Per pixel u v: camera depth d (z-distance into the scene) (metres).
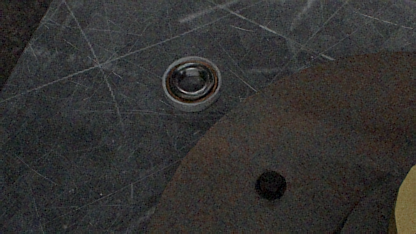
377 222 0.307
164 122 0.397
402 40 0.414
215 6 0.433
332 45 0.415
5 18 1.547
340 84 0.376
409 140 0.355
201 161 0.360
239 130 0.367
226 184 0.351
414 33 0.416
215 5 0.434
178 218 0.346
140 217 0.371
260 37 0.420
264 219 0.339
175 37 0.424
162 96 0.405
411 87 0.371
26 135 0.398
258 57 0.414
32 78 0.416
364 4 0.428
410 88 0.371
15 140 0.397
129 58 0.419
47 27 0.433
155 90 0.407
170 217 0.347
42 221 0.372
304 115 0.366
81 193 0.379
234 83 0.406
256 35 0.421
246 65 0.412
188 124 0.395
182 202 0.350
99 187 0.380
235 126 0.368
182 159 0.385
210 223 0.341
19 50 1.504
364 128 0.360
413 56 0.384
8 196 0.380
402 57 0.384
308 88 0.376
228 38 0.421
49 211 0.375
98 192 0.379
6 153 0.393
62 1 0.442
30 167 0.388
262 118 0.369
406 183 0.260
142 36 0.426
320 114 0.366
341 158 0.352
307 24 0.423
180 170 0.359
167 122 0.397
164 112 0.400
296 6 0.430
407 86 0.372
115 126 0.397
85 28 0.431
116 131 0.396
